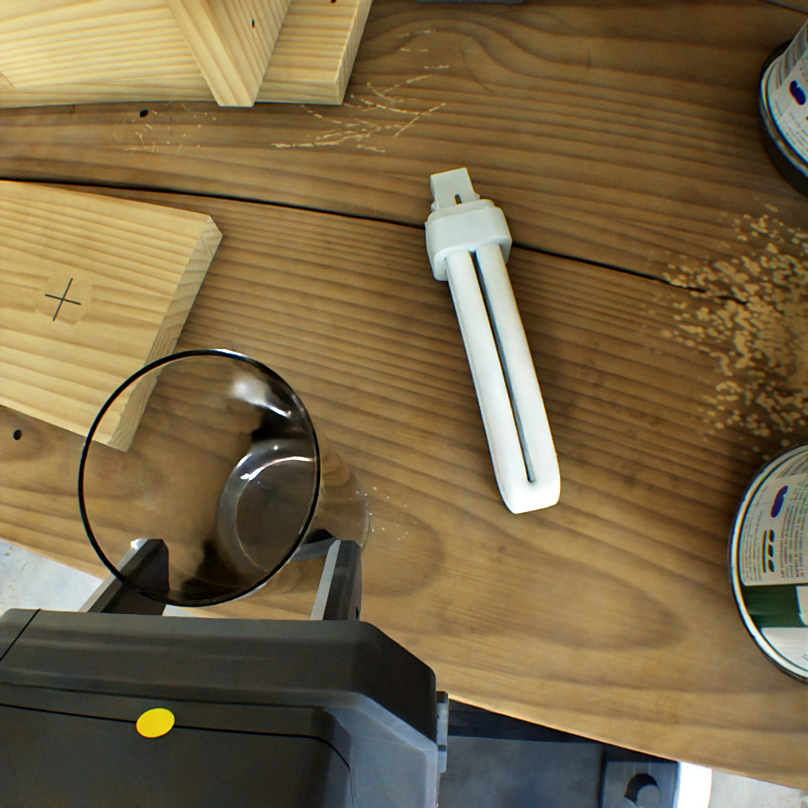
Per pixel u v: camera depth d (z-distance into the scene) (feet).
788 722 0.745
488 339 0.832
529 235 0.931
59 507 1.024
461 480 0.897
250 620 0.468
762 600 0.666
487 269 0.843
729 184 0.875
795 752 0.735
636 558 0.829
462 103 0.991
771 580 0.642
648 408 0.855
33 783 0.351
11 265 1.050
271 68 1.005
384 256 0.974
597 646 0.822
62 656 0.445
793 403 0.807
